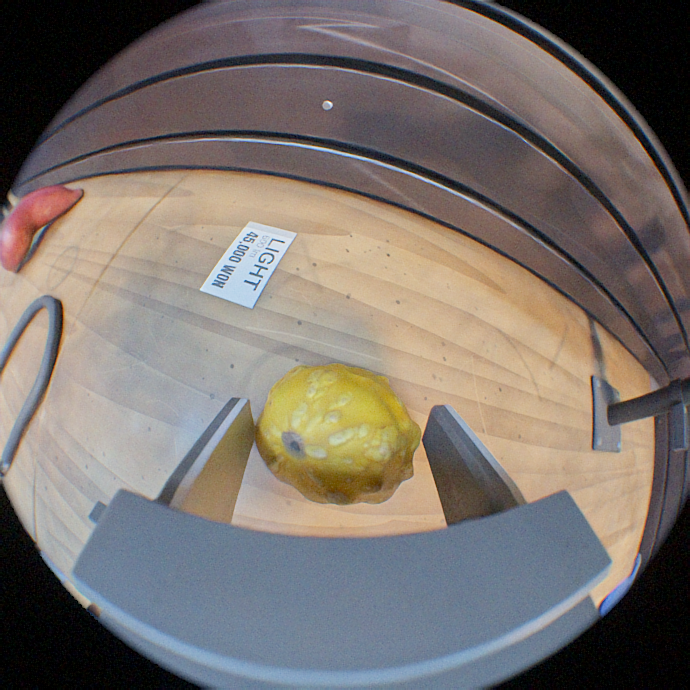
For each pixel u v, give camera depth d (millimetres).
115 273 145
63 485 75
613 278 156
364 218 204
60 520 60
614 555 108
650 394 118
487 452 63
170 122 129
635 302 158
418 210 200
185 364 135
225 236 174
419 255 199
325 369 83
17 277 107
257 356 145
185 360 135
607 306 191
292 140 163
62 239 143
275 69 95
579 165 93
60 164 133
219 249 169
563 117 69
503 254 231
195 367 135
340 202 208
